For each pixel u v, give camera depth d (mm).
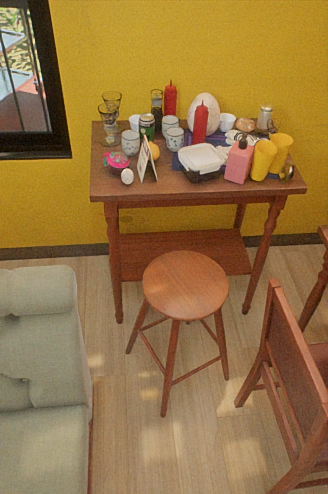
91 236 2378
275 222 1758
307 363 1085
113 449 1744
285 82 1843
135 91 1793
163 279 1563
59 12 1547
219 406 1889
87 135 1917
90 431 1603
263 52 1737
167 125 1693
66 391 1386
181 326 2173
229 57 1735
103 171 1579
